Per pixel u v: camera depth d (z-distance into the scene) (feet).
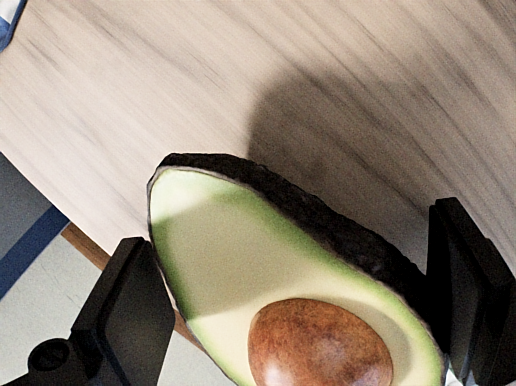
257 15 0.324
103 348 0.277
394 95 0.325
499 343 0.207
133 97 0.409
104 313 0.285
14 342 3.551
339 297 0.316
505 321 0.215
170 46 0.364
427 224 0.380
